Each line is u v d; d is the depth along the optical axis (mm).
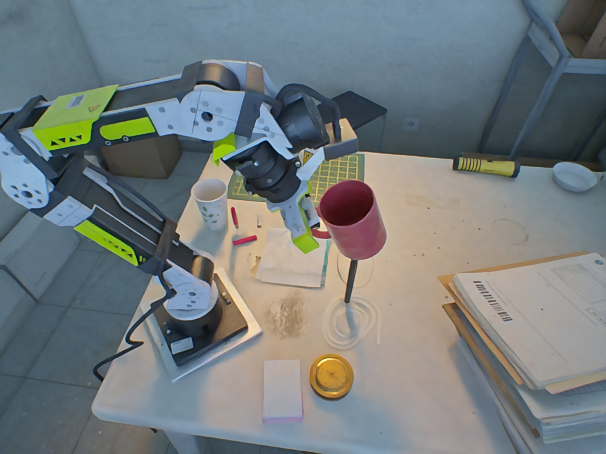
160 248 536
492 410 617
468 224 908
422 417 610
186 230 889
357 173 1033
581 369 500
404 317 736
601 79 1701
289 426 600
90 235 487
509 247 859
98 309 1560
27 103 408
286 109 387
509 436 539
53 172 409
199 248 852
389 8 1604
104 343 1458
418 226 902
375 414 613
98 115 364
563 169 1045
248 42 1787
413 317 736
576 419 472
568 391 501
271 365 637
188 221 909
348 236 515
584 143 1888
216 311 667
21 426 1253
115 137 380
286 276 794
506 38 1629
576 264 676
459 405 623
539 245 863
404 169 1050
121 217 508
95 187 492
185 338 672
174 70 1940
